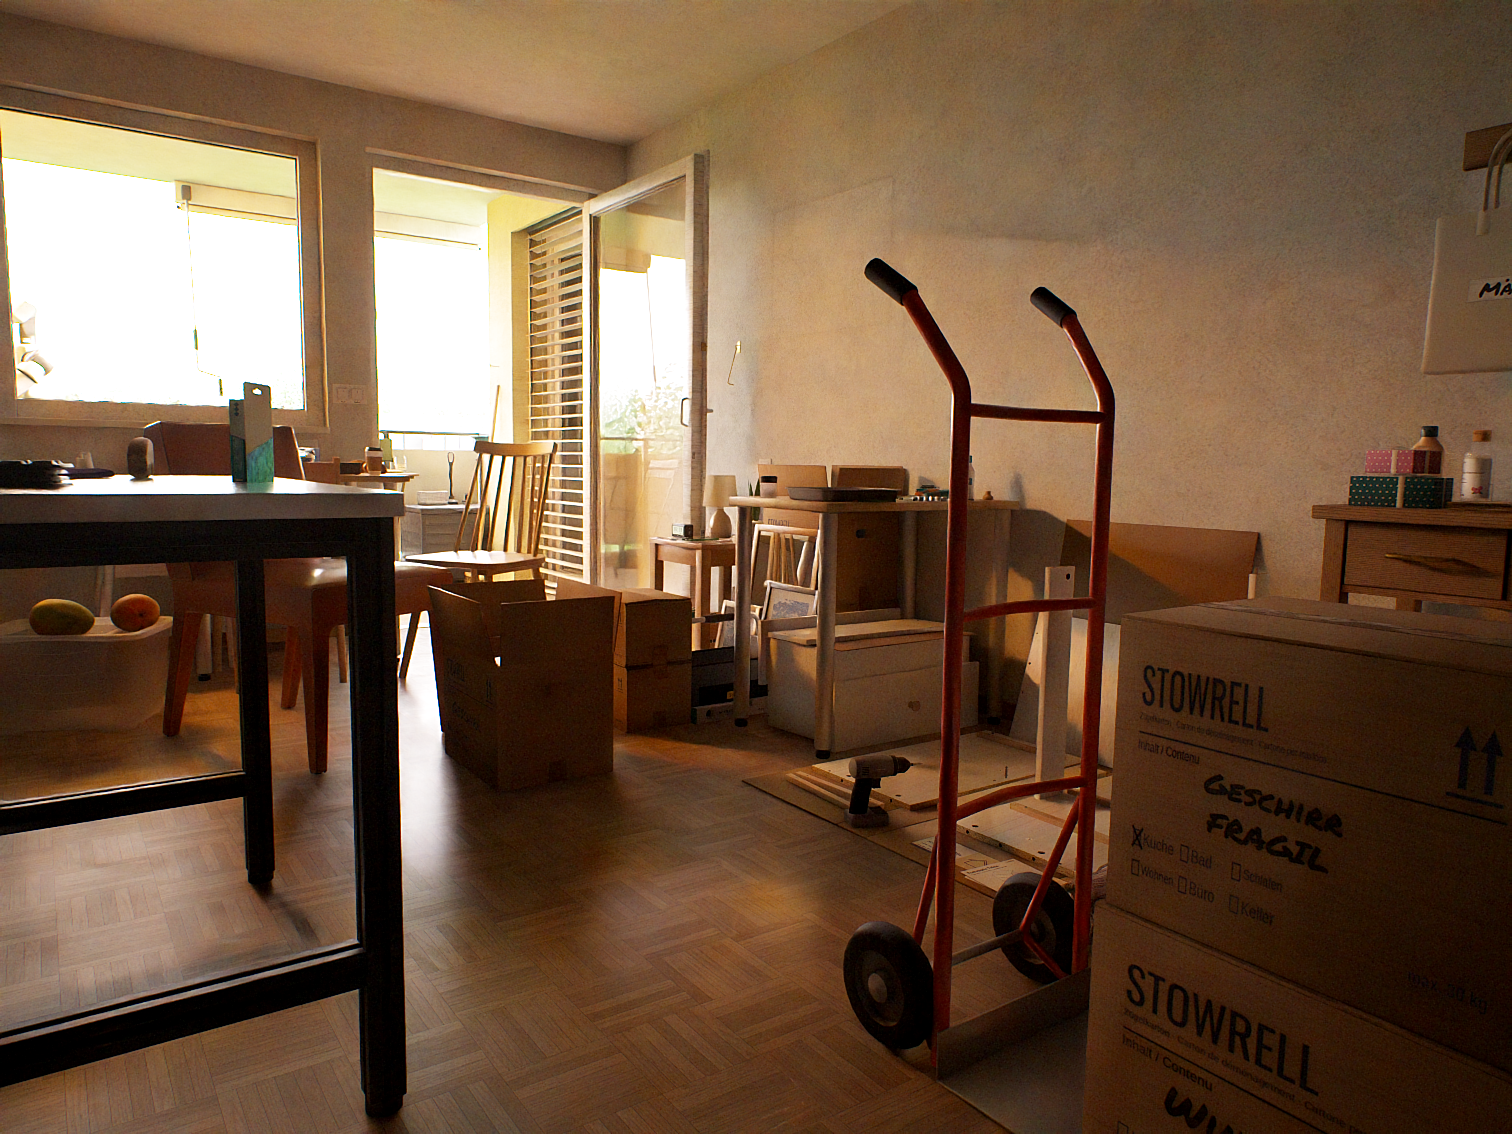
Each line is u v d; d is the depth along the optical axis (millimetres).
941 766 1345
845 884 2009
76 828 2237
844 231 3879
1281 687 971
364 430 4626
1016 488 3262
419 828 2272
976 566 3418
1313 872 955
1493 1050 842
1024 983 1636
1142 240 2852
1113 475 2966
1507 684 820
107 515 1036
